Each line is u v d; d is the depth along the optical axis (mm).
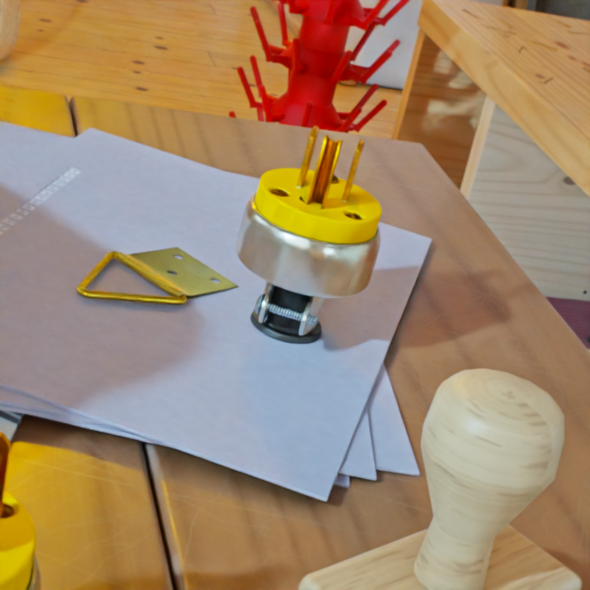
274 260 359
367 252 363
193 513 302
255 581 285
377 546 306
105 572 277
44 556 278
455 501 249
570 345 425
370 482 329
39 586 218
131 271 392
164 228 425
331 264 357
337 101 3246
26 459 307
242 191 469
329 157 357
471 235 492
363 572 261
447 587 259
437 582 260
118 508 298
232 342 369
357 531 310
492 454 241
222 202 455
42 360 336
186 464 319
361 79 1977
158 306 377
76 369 336
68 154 460
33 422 321
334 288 361
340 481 325
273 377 357
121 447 320
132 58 3200
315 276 358
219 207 451
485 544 257
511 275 466
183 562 286
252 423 334
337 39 1972
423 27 2569
